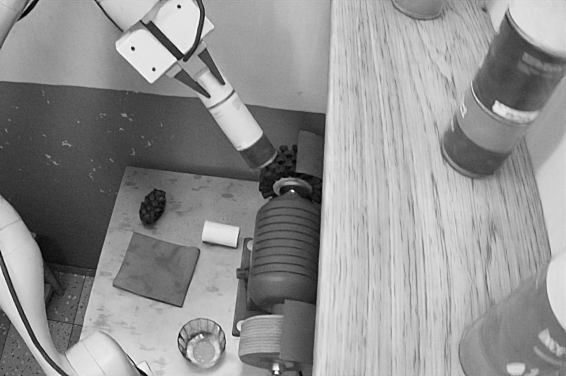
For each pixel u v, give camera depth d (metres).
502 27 0.280
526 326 0.219
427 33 0.456
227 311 1.000
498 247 0.334
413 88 0.411
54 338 1.662
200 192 1.147
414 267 0.319
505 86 0.292
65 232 1.528
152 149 1.123
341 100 0.393
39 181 1.277
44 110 1.026
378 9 0.467
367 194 0.347
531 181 0.371
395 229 0.334
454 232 0.337
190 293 1.011
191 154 1.130
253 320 0.772
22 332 0.569
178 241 1.073
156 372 0.912
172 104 0.994
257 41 0.845
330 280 0.308
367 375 0.277
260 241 0.851
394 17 0.463
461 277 0.319
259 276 0.814
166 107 1.002
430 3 0.449
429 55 0.438
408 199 0.348
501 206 0.354
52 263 1.745
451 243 0.332
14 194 1.350
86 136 1.097
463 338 0.290
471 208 0.350
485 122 0.320
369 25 0.451
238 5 0.783
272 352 0.731
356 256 0.319
